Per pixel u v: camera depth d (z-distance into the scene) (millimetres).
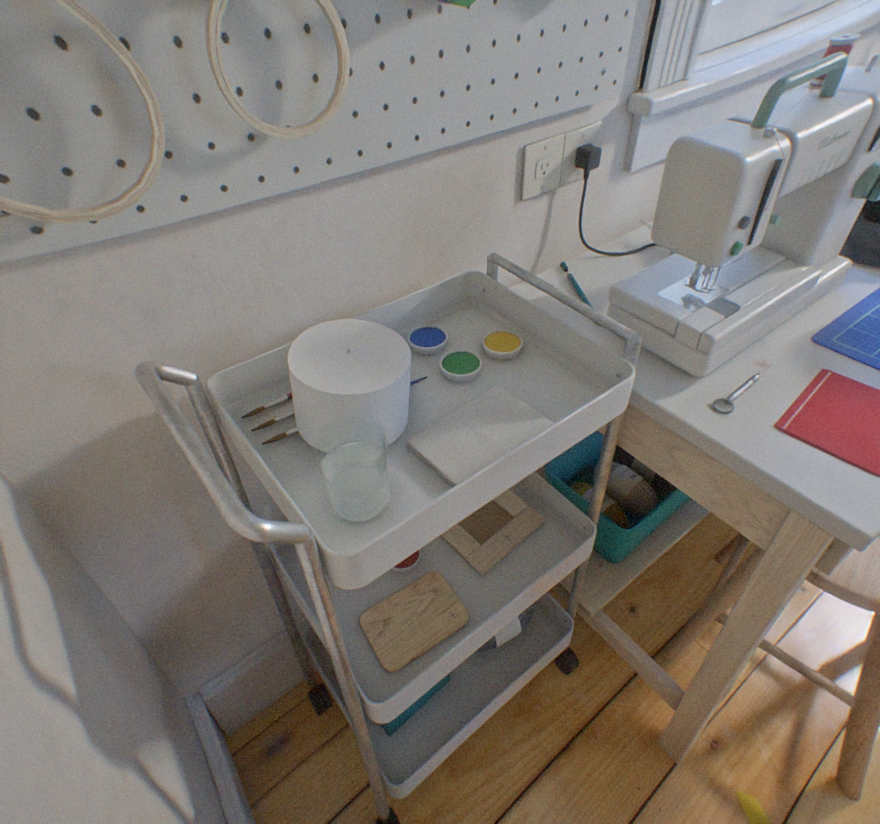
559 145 917
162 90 541
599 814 1082
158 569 858
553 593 1391
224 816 932
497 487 617
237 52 562
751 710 1209
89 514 741
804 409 750
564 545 953
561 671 1259
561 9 770
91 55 505
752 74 1074
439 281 854
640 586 1405
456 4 627
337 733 1175
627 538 1151
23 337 595
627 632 1322
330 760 1142
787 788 1125
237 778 1090
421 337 823
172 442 760
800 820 1098
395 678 800
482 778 1117
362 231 774
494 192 889
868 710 1031
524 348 822
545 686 1236
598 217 1089
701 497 793
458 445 666
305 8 580
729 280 841
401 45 657
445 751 975
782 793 1119
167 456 767
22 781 375
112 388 674
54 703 456
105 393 672
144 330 662
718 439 716
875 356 829
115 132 536
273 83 594
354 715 735
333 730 1179
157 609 898
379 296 850
